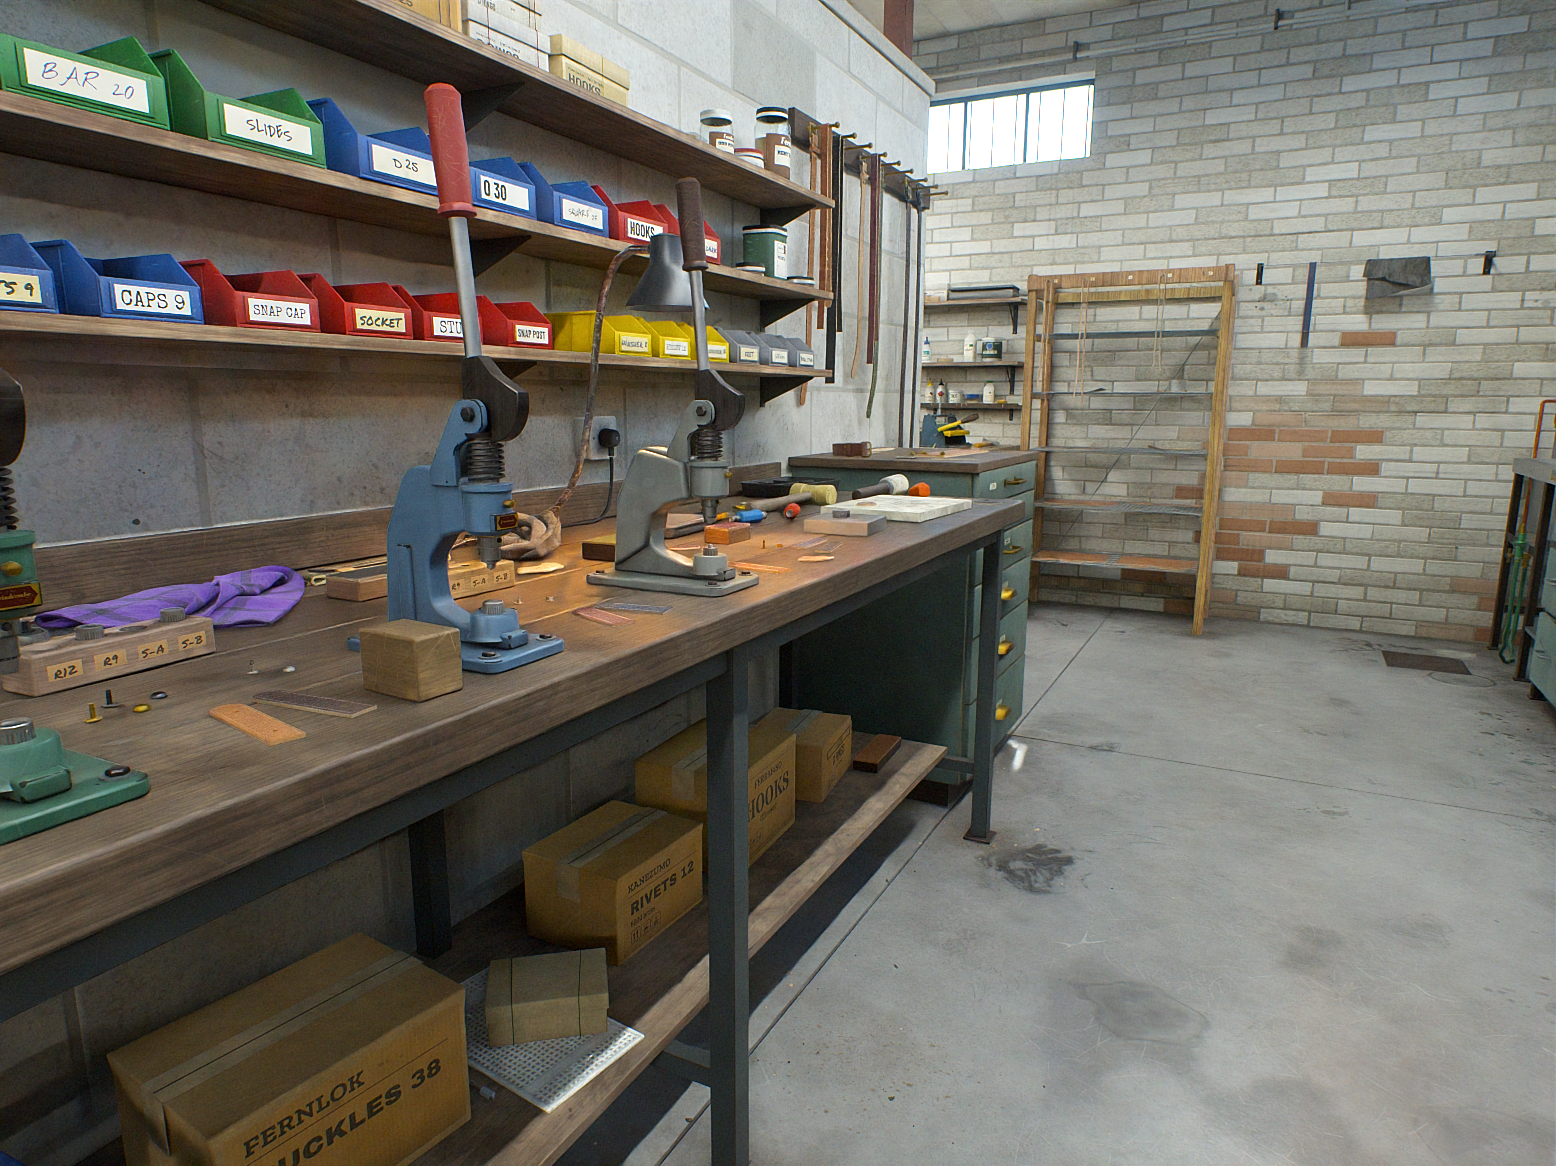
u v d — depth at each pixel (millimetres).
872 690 2672
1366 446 4549
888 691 2650
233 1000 1129
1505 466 4318
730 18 2211
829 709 2745
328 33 1258
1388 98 4290
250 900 635
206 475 1225
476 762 745
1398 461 4502
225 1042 1054
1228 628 4734
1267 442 4738
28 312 885
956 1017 1737
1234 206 4634
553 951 1552
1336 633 4641
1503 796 2724
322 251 1341
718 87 2193
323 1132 1019
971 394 5279
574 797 1957
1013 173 5067
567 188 1636
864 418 3136
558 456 1818
